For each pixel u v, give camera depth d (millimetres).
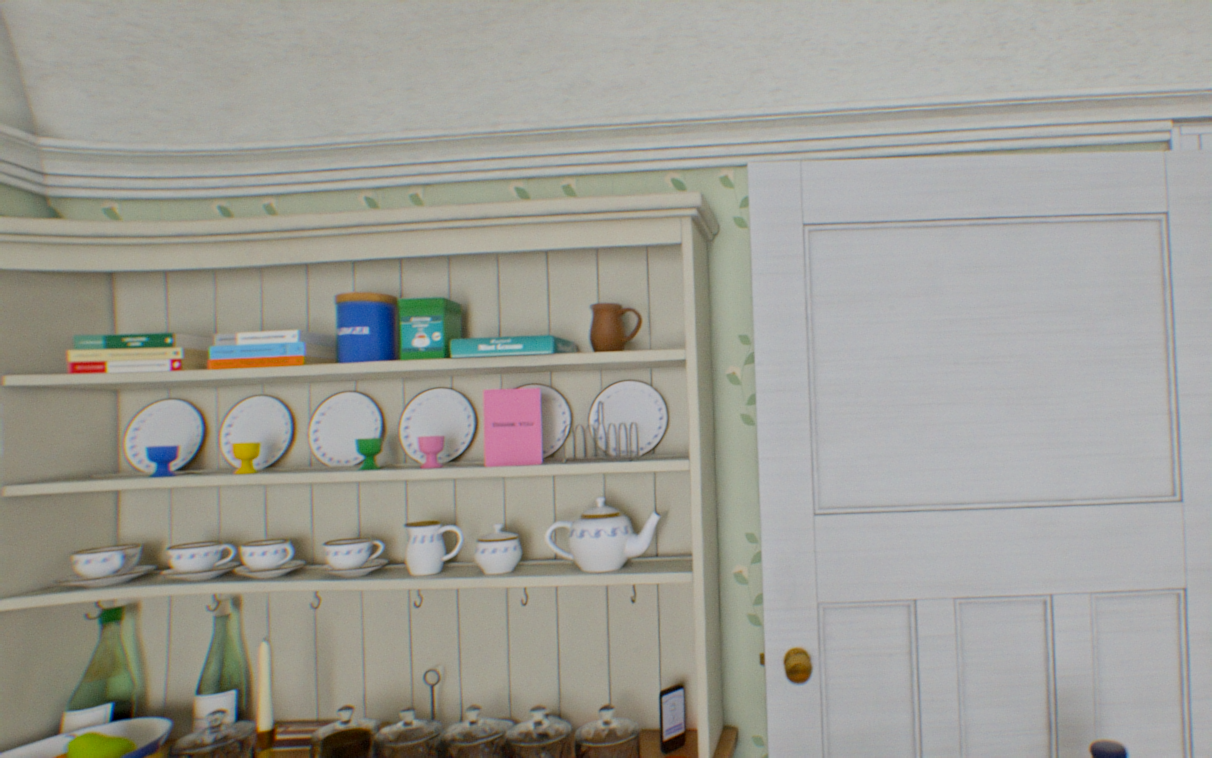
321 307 1731
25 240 1559
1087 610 1545
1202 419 1557
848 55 1695
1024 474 1561
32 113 1818
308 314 1736
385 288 1722
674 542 1664
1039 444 1563
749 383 1694
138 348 1569
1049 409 1565
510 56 1748
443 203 1752
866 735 1543
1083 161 1567
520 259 1702
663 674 1660
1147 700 1554
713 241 1707
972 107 1603
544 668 1678
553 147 1698
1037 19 1667
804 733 1530
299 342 1543
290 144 1687
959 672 1541
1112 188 1566
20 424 1598
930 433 1560
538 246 1508
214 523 1738
